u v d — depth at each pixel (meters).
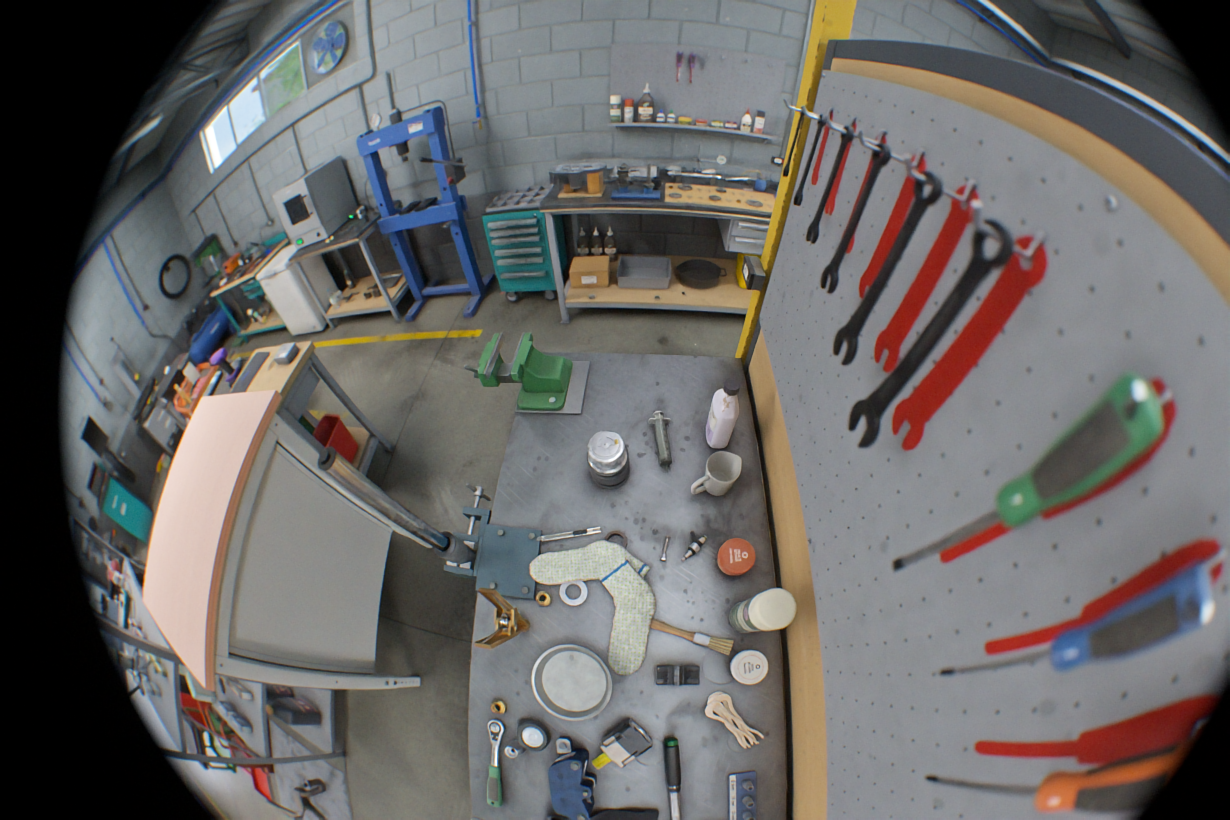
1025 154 0.123
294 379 0.927
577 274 2.262
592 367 0.978
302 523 0.658
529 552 0.659
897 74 0.245
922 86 0.216
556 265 2.026
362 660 0.750
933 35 1.016
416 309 2.388
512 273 2.252
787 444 0.700
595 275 2.285
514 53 1.323
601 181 1.742
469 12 0.966
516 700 0.483
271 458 0.562
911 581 0.273
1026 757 0.071
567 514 0.727
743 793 0.394
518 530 0.684
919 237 0.271
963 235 0.213
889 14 0.999
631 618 0.596
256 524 0.465
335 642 0.652
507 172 2.027
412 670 1.042
